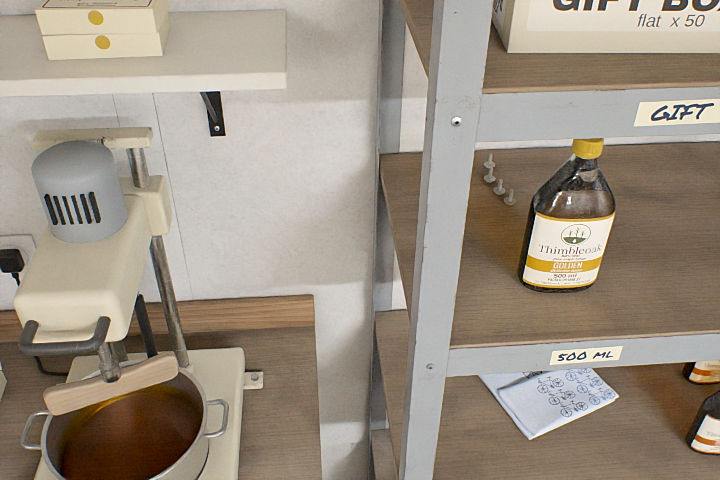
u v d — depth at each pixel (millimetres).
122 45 820
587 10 624
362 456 1653
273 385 1219
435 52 576
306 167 1137
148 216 949
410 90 1067
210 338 1309
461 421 1137
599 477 1056
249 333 1320
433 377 808
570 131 618
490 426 1129
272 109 1067
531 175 1072
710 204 1013
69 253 815
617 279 877
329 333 1384
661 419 1143
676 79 605
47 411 1007
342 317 1359
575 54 647
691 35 640
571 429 1126
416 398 830
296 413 1171
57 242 832
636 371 1226
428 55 642
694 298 850
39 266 796
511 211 995
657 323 815
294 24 987
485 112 599
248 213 1185
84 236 825
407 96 1073
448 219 665
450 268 705
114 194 827
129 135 888
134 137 884
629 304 841
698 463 1077
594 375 1193
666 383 1205
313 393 1206
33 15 939
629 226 968
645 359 825
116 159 1098
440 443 1102
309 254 1253
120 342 1120
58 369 1244
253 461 1096
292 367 1253
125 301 803
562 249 808
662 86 600
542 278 838
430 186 639
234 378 1164
